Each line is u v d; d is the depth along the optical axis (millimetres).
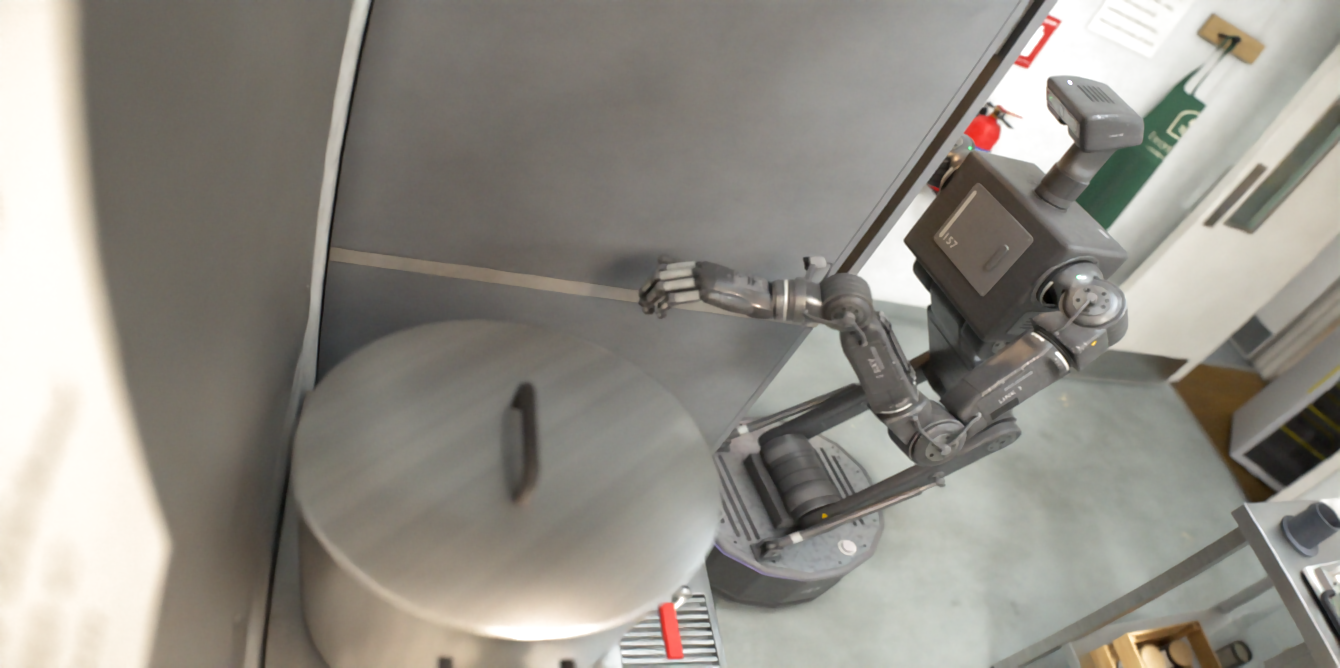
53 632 170
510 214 1044
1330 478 2540
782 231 1138
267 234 493
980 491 2420
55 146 147
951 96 985
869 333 976
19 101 124
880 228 1162
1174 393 3410
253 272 466
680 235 1118
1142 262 2966
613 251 1124
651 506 611
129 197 208
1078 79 1100
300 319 823
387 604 503
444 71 862
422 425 592
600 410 669
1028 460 2628
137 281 233
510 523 553
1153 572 2382
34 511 161
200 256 317
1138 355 3130
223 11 254
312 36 471
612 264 1143
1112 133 1009
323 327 1157
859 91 964
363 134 909
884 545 2116
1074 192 1147
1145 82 2252
